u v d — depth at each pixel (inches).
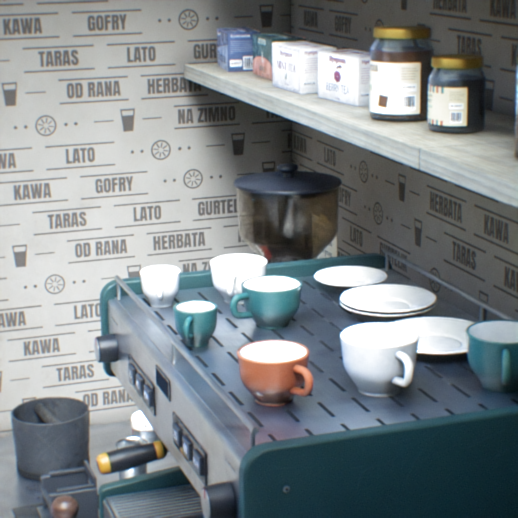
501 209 76.56
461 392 63.84
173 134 106.25
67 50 101.92
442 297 85.14
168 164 106.70
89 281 106.84
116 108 104.23
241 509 55.94
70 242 105.57
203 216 108.71
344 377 66.26
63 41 101.66
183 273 82.90
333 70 81.34
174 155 106.68
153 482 85.12
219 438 59.43
